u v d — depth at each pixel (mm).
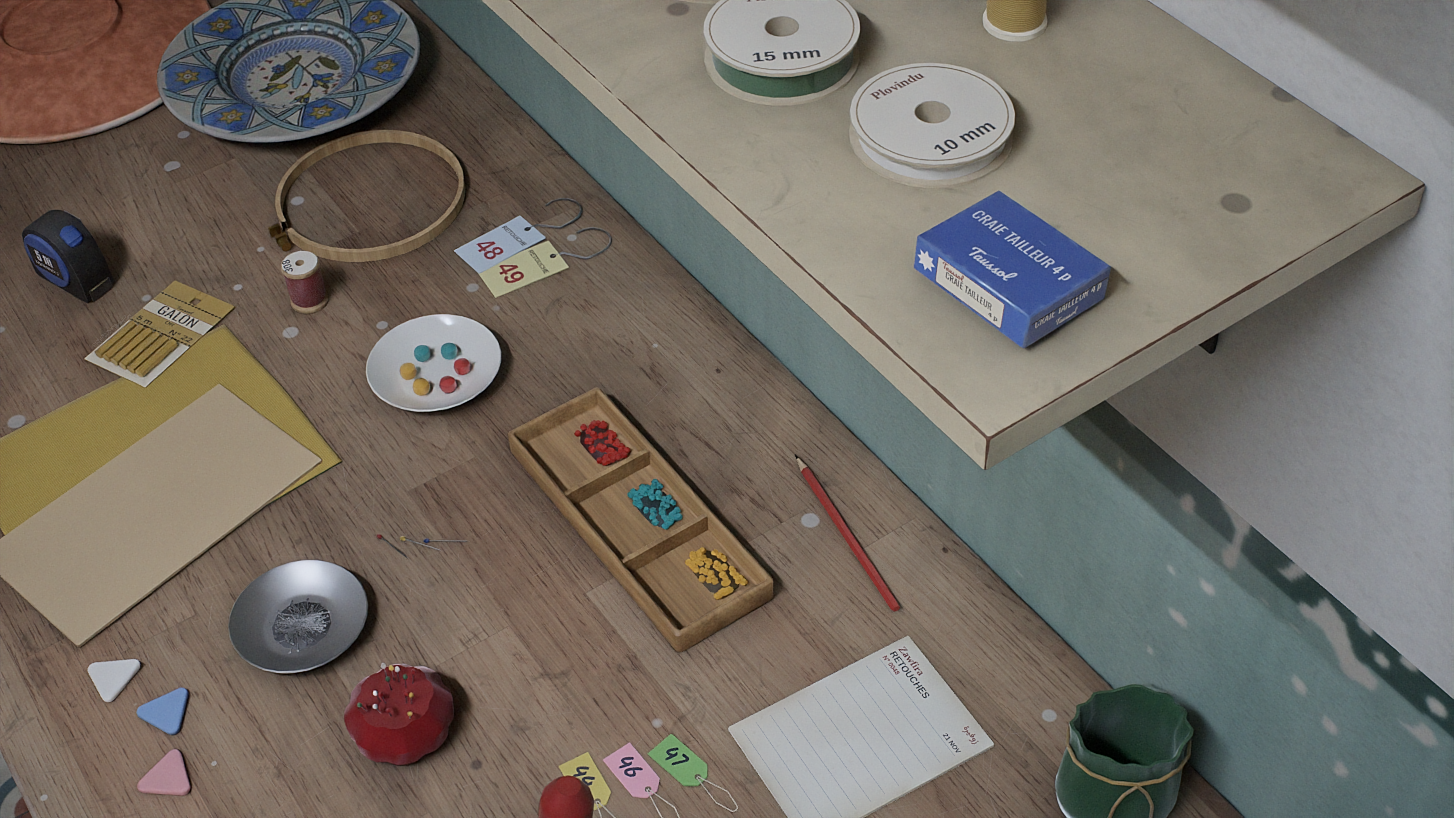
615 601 1297
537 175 1629
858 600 1293
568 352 1473
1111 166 808
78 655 1275
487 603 1299
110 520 1354
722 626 1275
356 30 1732
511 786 1194
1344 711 1026
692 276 1533
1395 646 962
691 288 1522
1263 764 1123
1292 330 920
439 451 1401
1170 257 766
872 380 1344
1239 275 757
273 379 1457
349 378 1458
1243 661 1091
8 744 1225
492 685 1250
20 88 1696
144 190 1629
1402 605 942
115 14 1753
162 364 1470
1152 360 739
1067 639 1266
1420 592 925
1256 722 1109
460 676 1255
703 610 1284
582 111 1586
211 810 1186
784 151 821
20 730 1232
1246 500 1017
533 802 1185
